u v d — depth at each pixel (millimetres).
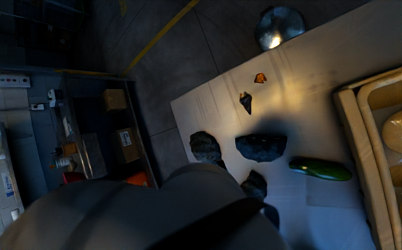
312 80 212
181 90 1478
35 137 1306
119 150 1670
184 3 1294
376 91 158
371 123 115
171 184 79
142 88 1876
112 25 2187
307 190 237
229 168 330
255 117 279
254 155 255
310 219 238
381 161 113
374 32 155
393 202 109
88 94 1909
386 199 113
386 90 151
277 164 265
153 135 1876
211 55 1220
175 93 1533
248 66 271
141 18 1708
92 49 2847
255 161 291
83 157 1151
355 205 194
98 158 1257
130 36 1900
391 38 146
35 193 1178
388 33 147
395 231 108
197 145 328
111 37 2249
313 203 233
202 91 342
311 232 238
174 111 406
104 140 1929
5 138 971
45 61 3382
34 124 1325
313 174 206
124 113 1881
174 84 1523
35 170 1233
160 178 1944
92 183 54
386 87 151
